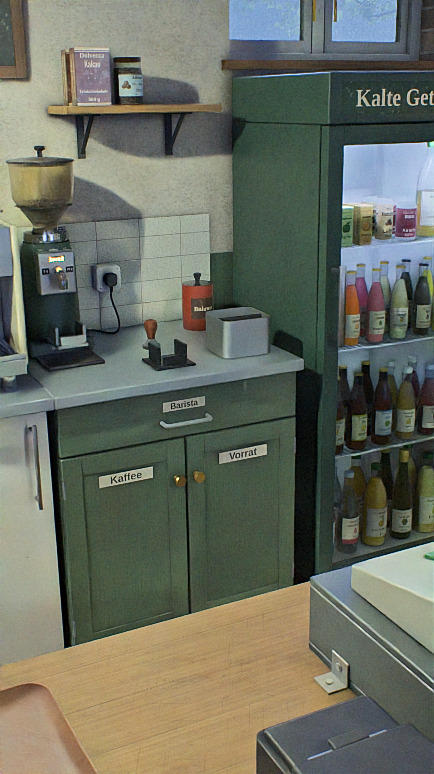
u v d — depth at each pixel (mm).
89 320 2991
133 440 2496
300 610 1307
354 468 2883
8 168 2595
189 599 2734
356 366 3462
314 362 2751
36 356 2670
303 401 2847
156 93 2894
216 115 3005
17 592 2484
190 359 2656
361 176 3223
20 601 2496
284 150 2726
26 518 2435
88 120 2710
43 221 2630
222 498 2682
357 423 2939
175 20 2857
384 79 2533
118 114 2858
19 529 2435
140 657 1202
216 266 3157
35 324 2693
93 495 2487
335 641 1146
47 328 2688
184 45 2892
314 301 2699
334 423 2788
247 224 3009
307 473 2892
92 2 2730
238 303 3156
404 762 832
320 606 1168
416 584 1047
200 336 2914
